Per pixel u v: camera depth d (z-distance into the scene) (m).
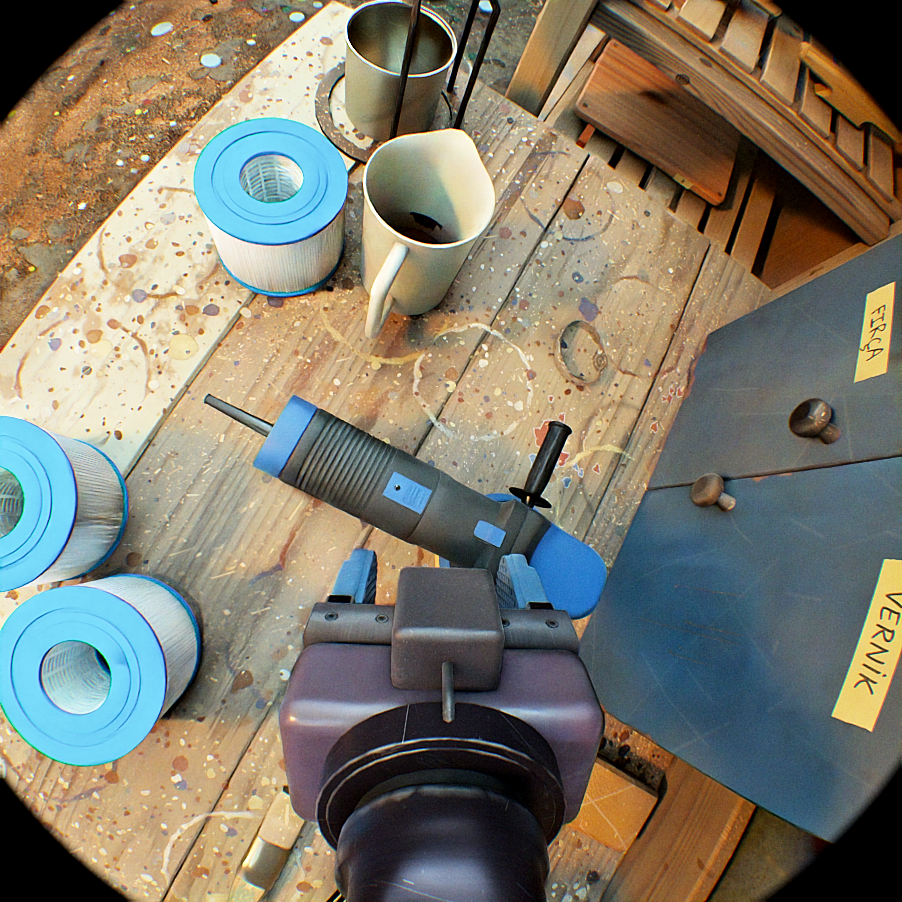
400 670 0.133
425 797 0.104
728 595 0.286
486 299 0.440
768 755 0.204
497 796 0.108
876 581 0.202
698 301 0.499
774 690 0.222
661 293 0.489
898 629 0.180
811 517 0.259
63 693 0.262
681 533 0.362
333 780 0.116
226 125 0.409
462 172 0.340
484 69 1.545
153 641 0.264
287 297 0.398
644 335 0.475
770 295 0.528
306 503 0.377
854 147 0.445
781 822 0.333
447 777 0.112
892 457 0.229
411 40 0.306
